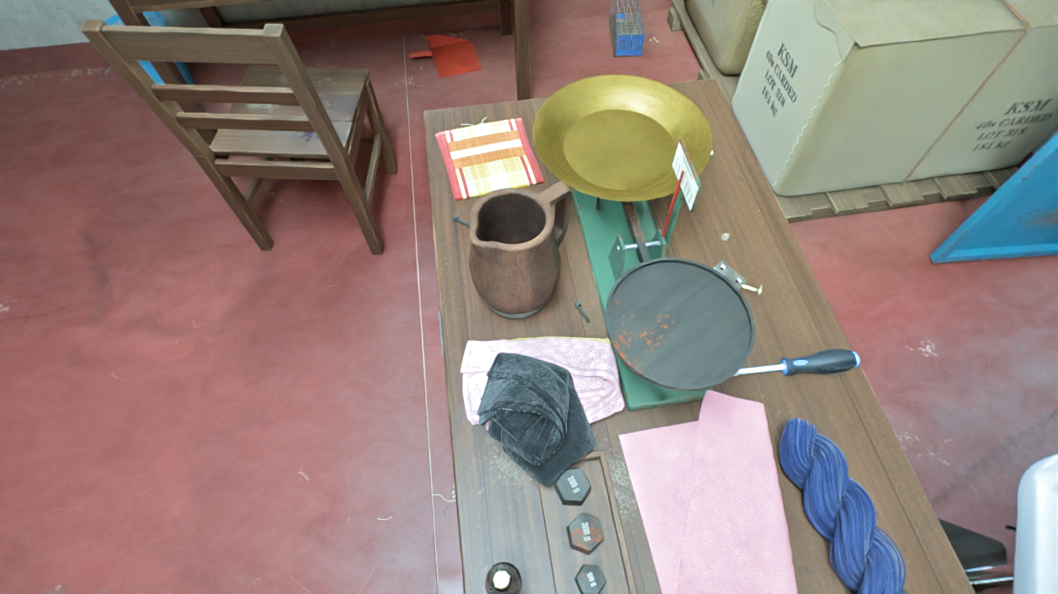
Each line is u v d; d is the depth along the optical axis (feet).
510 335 2.694
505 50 8.513
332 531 4.978
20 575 4.801
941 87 5.390
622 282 2.331
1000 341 5.938
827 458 2.191
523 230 2.692
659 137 2.789
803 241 6.628
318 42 8.583
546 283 2.518
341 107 5.699
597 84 2.882
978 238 6.150
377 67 8.311
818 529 2.182
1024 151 6.506
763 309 2.766
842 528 2.074
